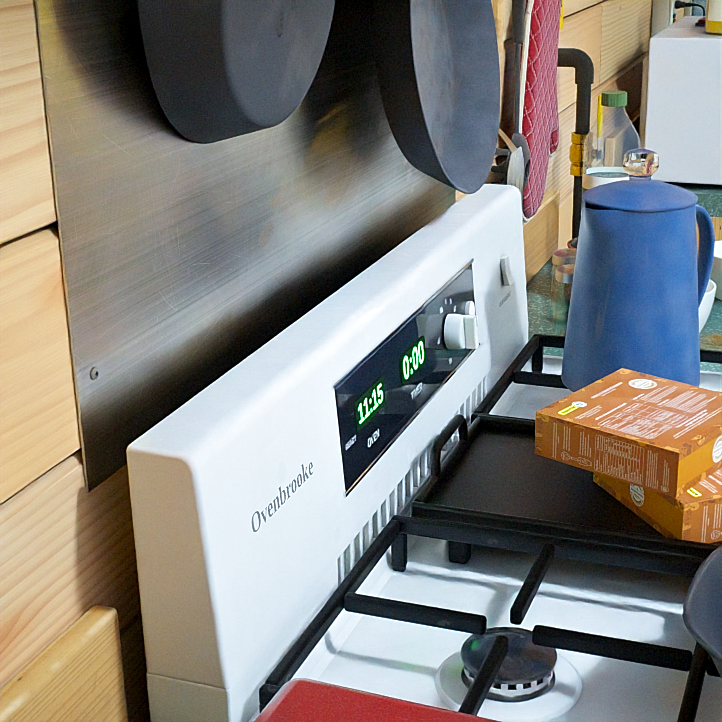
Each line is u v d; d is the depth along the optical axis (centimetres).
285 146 97.8
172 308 83.6
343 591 89.7
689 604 77.2
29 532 71.3
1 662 70.0
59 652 72.8
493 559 103.2
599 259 118.7
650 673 87.5
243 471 78.4
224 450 75.9
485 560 103.1
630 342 118.9
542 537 96.5
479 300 125.2
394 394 102.7
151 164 79.2
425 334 109.6
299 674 86.3
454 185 114.6
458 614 86.4
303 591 87.3
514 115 150.4
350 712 66.1
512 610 87.0
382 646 91.5
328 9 88.5
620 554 94.1
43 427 71.5
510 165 142.7
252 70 79.1
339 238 110.2
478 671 80.1
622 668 88.2
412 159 114.5
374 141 115.9
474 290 123.5
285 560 84.5
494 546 97.7
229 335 92.0
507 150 149.5
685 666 81.3
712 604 80.6
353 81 109.6
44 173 69.2
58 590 74.7
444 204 138.2
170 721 79.8
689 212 117.5
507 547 97.3
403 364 104.3
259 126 82.3
